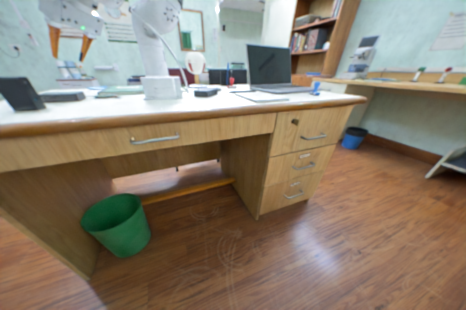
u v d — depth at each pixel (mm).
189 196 1149
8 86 382
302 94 747
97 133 395
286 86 907
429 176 1367
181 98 612
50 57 2356
